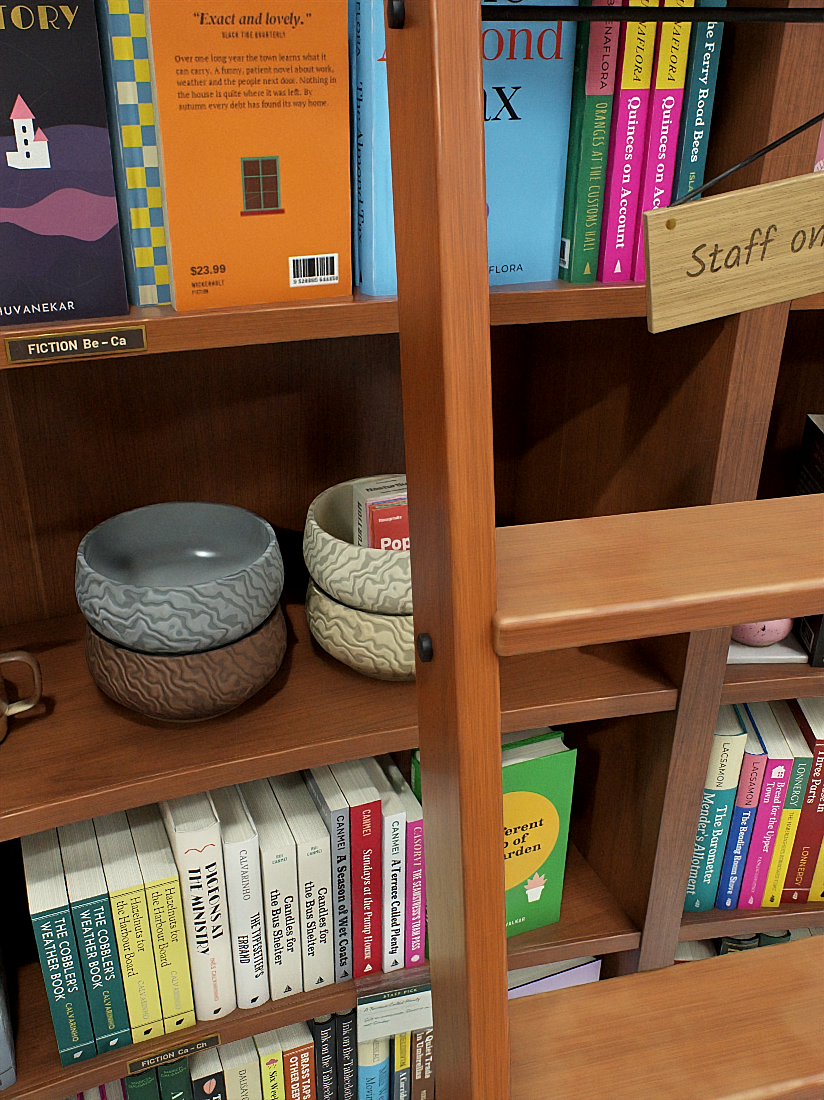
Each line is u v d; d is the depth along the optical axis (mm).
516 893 1138
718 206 519
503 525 1291
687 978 634
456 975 539
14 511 1056
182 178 710
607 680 1034
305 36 701
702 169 811
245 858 990
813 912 1202
